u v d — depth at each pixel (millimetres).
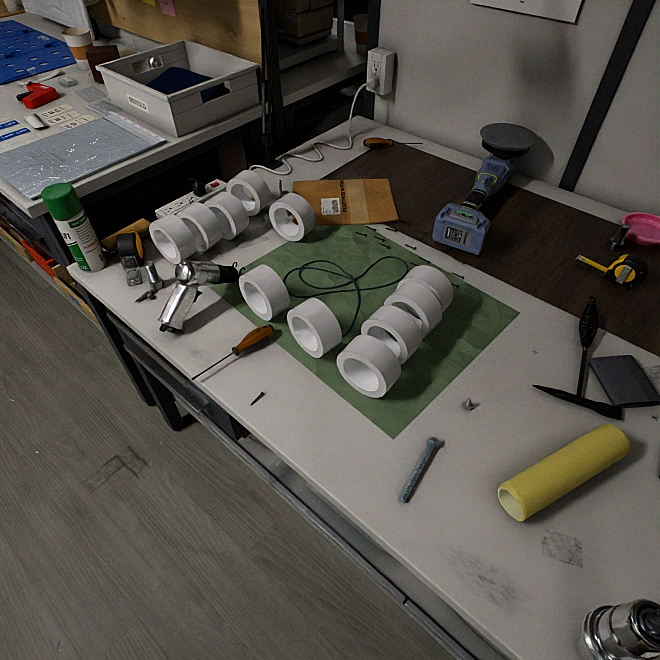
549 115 1252
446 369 889
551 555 665
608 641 499
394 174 1374
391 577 1152
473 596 630
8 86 1490
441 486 734
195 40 1461
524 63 1220
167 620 1264
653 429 801
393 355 795
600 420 813
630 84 1095
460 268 1090
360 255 1123
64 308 2075
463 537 682
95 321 1739
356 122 1618
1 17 2033
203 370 891
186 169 1378
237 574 1340
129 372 1552
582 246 1139
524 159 1366
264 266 936
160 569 1350
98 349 1913
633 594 631
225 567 1353
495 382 869
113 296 1031
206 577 1335
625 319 972
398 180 1351
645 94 1087
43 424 1676
